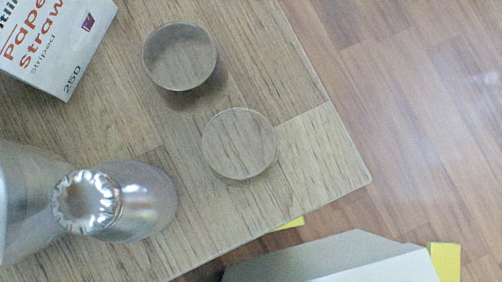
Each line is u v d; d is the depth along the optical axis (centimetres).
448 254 141.1
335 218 146.1
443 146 147.9
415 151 147.7
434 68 149.7
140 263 56.4
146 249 56.6
